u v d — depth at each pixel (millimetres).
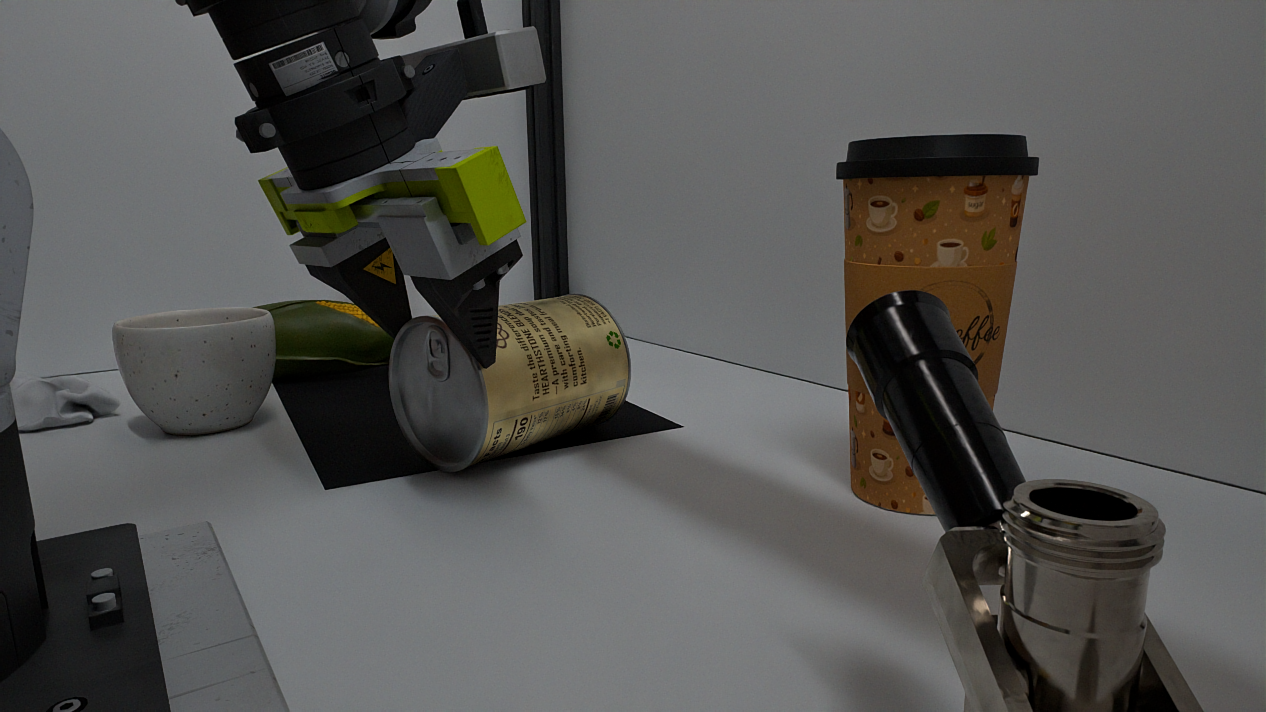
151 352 462
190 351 466
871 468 364
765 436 475
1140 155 400
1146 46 392
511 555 323
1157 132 393
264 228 738
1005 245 329
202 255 713
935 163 313
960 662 138
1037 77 437
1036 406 462
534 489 395
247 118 328
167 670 231
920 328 186
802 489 390
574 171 852
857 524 348
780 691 233
